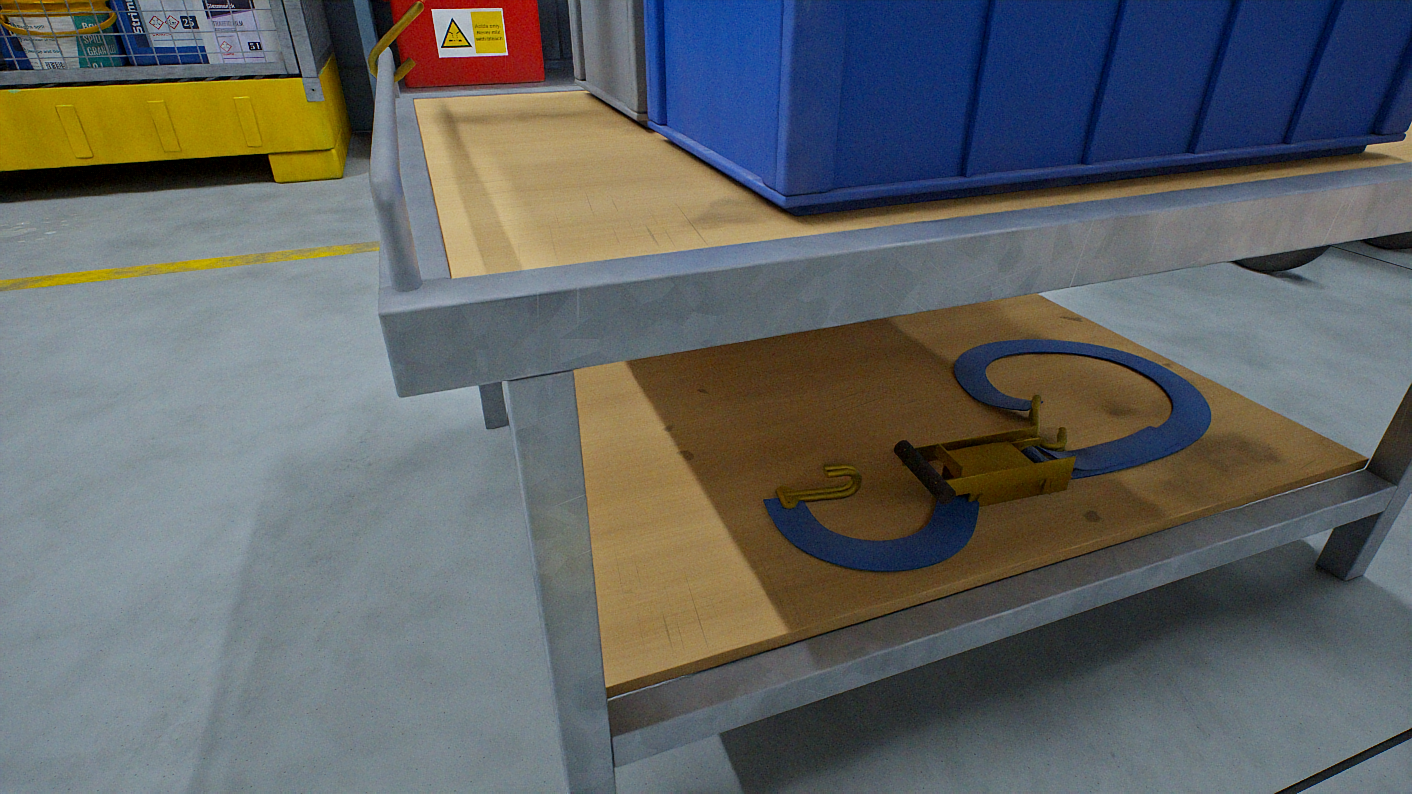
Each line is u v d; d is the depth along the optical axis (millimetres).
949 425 764
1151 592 741
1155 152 473
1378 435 990
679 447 729
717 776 572
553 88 850
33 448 966
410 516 845
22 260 1592
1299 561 779
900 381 845
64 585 750
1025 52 407
